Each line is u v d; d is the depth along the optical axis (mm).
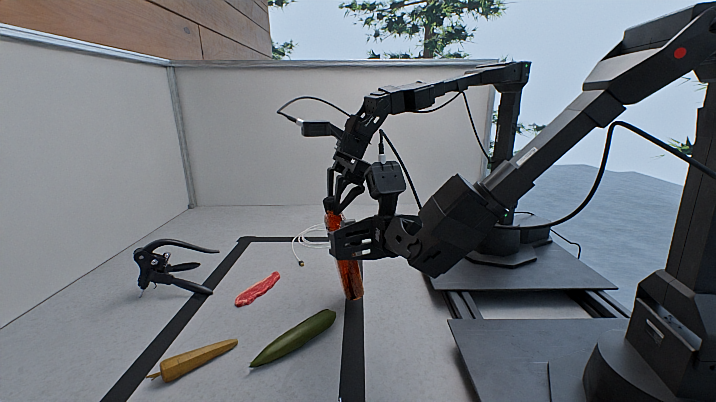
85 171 821
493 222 344
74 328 625
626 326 552
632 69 262
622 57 289
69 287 763
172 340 591
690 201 321
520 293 727
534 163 313
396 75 1200
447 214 328
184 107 1230
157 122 1117
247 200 1342
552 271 728
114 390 490
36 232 696
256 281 781
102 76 879
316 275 806
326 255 910
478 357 487
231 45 1860
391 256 445
